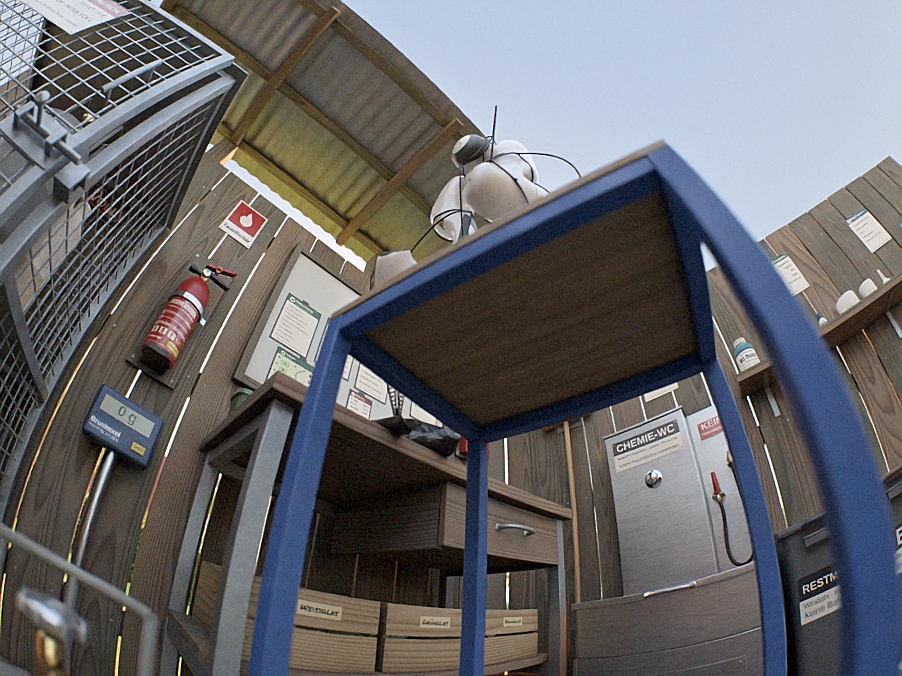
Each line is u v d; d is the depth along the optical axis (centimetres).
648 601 69.0
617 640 67.5
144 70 40.6
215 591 54.9
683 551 100.4
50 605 9.4
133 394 79.5
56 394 60.2
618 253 39.6
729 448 40.9
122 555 57.9
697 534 100.2
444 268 40.2
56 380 58.9
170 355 83.2
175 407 88.5
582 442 171.7
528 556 88.1
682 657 53.5
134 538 62.8
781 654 19.2
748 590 52.7
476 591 49.8
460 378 58.7
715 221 21.9
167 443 82.2
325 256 163.7
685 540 102.2
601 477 154.3
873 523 7.1
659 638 60.8
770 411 110.6
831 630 33.7
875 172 92.9
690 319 46.4
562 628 83.7
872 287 80.5
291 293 138.3
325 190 185.8
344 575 103.4
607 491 148.3
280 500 33.7
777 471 97.4
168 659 46.2
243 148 161.5
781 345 15.0
